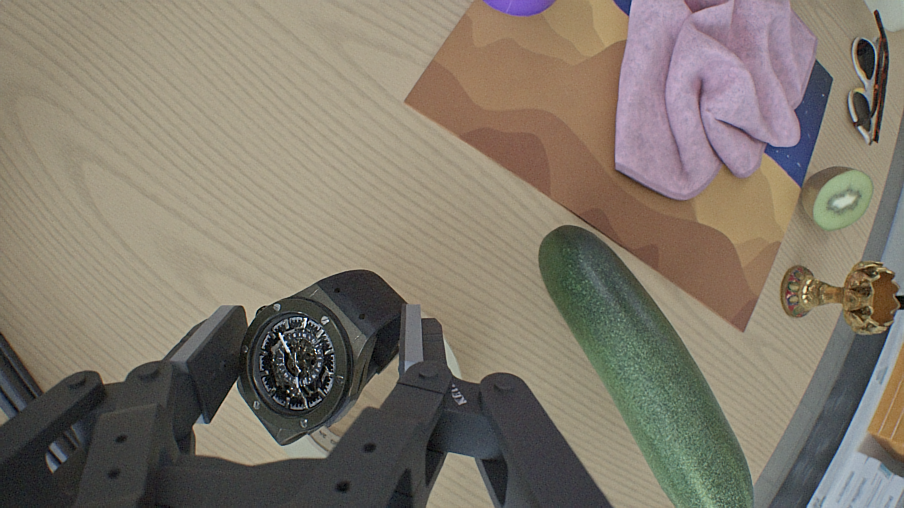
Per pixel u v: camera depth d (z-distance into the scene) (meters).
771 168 0.282
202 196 0.212
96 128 0.199
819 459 1.103
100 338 0.199
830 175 0.257
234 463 0.065
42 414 0.063
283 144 0.221
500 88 0.242
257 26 0.218
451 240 0.239
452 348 0.238
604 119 0.255
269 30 0.219
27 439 0.056
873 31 0.324
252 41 0.217
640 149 0.250
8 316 0.185
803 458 1.157
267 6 0.219
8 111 0.185
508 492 0.075
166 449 0.067
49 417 0.063
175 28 0.208
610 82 0.256
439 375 0.094
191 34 0.210
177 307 0.209
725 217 0.272
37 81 0.189
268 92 0.219
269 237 0.219
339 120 0.227
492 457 0.091
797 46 0.287
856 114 0.303
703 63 0.229
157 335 0.206
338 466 0.060
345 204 0.228
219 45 0.214
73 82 0.195
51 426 0.062
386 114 0.232
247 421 0.215
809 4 0.302
